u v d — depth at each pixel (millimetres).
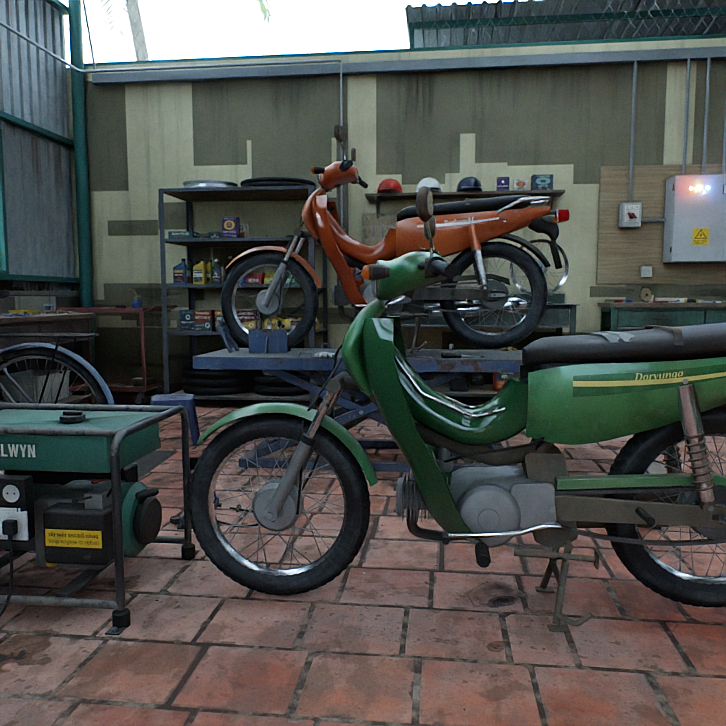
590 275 5649
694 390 1739
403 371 1905
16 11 5338
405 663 1686
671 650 1745
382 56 5680
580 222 5617
